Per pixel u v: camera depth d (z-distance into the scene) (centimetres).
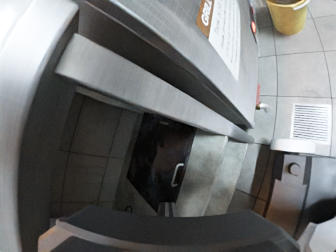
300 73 47.4
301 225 19.6
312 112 39.0
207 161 28.1
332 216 13.4
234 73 22.4
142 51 13.8
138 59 16.2
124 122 62.4
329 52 34.8
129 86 10.8
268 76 62.4
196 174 28.9
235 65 22.9
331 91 33.0
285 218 24.2
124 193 49.6
